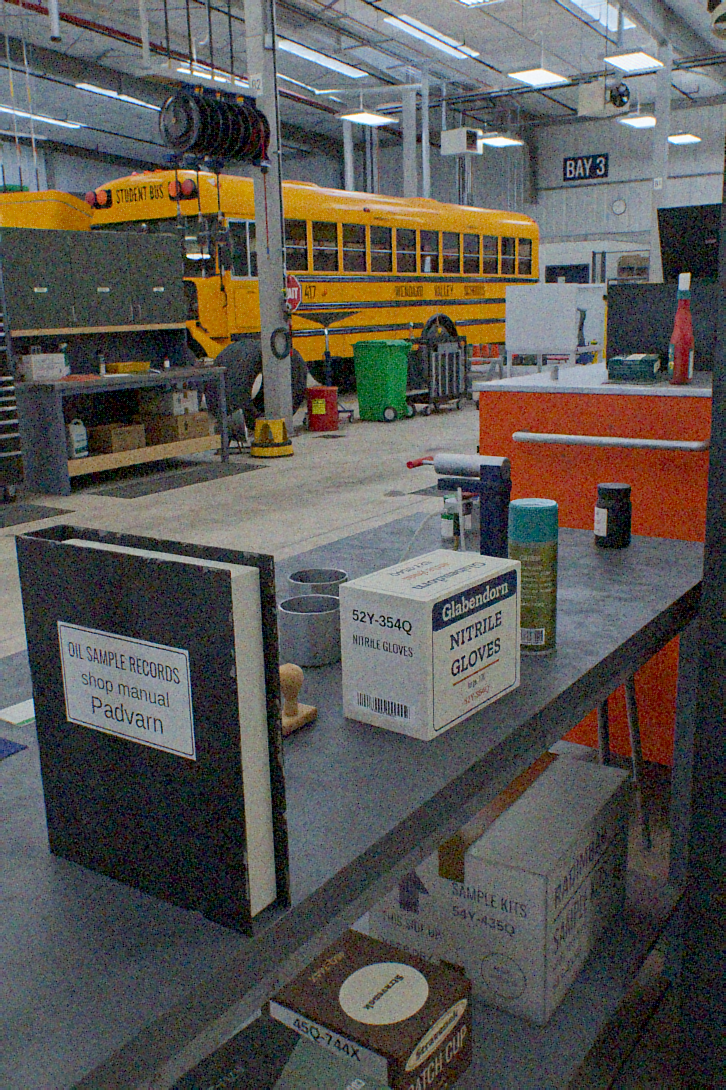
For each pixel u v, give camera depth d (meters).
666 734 2.606
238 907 0.762
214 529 6.451
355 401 14.678
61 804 0.865
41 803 0.980
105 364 8.739
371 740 1.101
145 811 0.801
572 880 1.692
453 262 16.933
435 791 0.982
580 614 1.519
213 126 9.399
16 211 10.688
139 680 0.772
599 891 1.831
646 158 26.444
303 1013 1.487
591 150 27.211
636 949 1.840
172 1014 0.692
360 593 1.112
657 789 2.893
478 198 29.343
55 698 0.838
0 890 0.834
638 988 2.063
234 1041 1.357
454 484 1.714
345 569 1.815
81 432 8.314
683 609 1.617
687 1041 1.677
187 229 14.848
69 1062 0.641
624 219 27.094
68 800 0.858
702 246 3.085
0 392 7.302
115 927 0.780
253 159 10.075
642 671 2.608
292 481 8.135
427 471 8.436
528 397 2.629
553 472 2.633
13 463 7.460
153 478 8.466
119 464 8.204
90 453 8.501
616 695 2.663
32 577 0.821
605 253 22.963
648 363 2.672
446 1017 1.488
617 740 2.689
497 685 1.201
